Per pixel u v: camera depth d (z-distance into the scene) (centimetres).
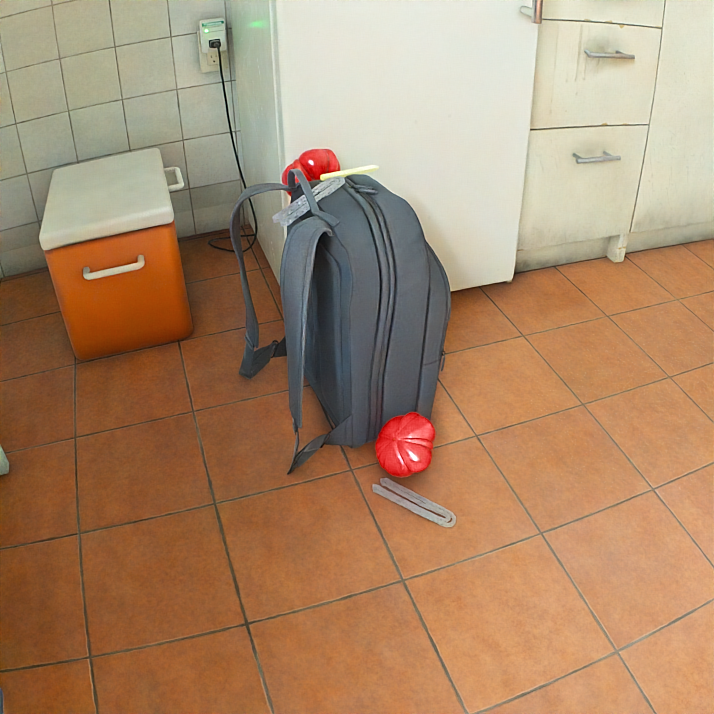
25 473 116.6
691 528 103.0
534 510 108.9
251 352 133.7
